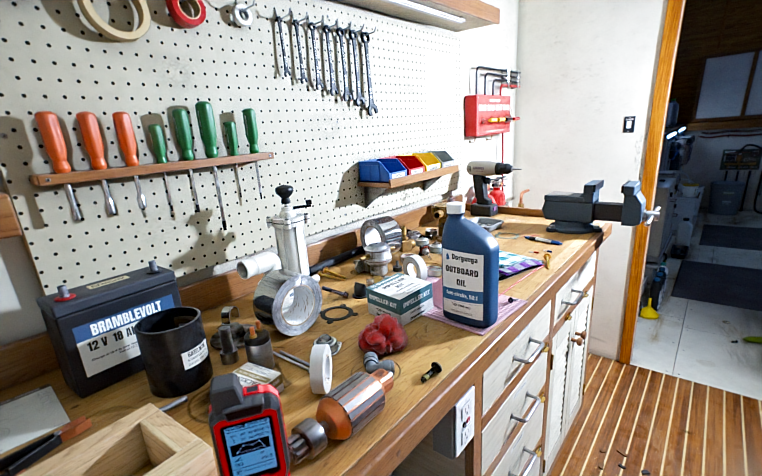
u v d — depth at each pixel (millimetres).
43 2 643
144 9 716
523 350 966
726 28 4709
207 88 854
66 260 707
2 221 484
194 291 900
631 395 1893
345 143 1190
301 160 1074
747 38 4630
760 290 2867
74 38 675
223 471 383
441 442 745
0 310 670
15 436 562
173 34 789
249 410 373
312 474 466
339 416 490
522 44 2045
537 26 1981
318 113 1096
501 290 936
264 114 968
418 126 1459
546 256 1110
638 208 1225
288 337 784
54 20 654
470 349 702
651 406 1816
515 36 2034
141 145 772
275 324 744
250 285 1011
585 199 1312
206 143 829
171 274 715
